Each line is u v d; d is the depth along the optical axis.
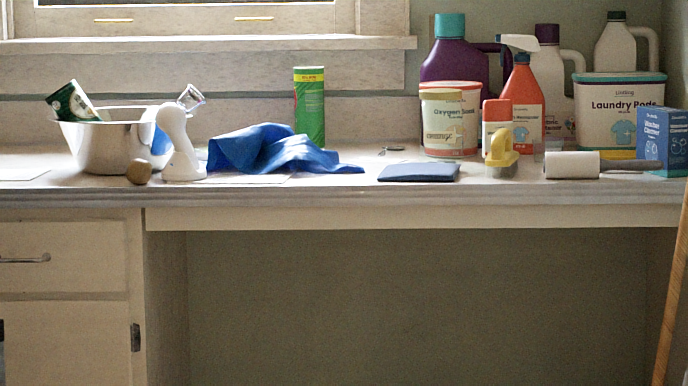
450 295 3.584
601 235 3.550
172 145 3.105
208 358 3.628
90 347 2.997
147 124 3.019
